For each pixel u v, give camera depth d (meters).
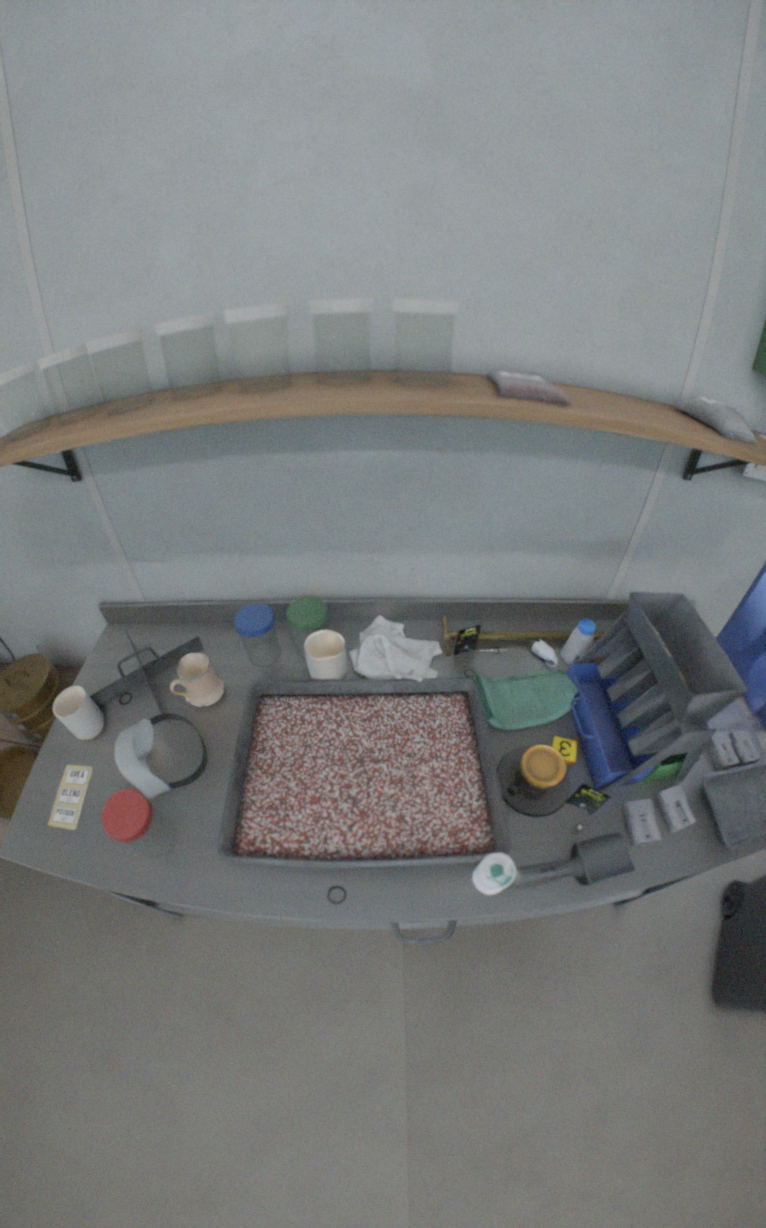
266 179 0.363
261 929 1.106
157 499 0.743
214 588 0.915
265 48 0.205
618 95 0.229
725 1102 0.512
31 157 0.244
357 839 0.598
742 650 1.774
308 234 0.432
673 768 0.623
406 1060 0.813
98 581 0.886
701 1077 0.606
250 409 0.435
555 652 0.901
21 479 0.670
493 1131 0.621
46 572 0.856
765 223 0.311
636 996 0.876
